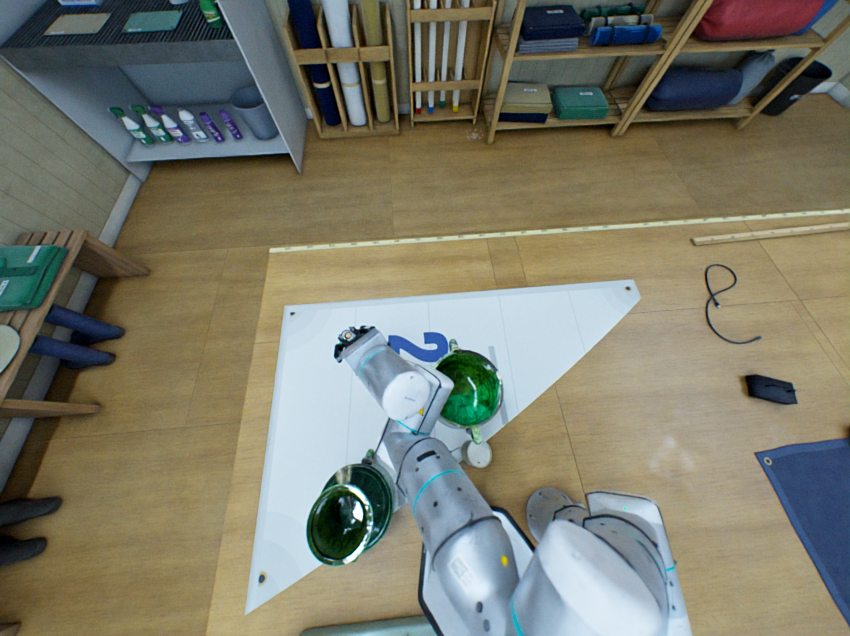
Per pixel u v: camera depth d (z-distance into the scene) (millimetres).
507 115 2315
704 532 830
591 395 990
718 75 2218
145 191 2219
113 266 1782
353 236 2042
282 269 1201
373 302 1136
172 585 1247
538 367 1029
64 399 1571
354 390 994
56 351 1400
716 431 942
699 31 1961
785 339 1076
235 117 2327
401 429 560
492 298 1145
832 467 899
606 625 221
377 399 503
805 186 2258
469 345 1063
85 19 1599
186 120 2045
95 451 1465
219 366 1650
